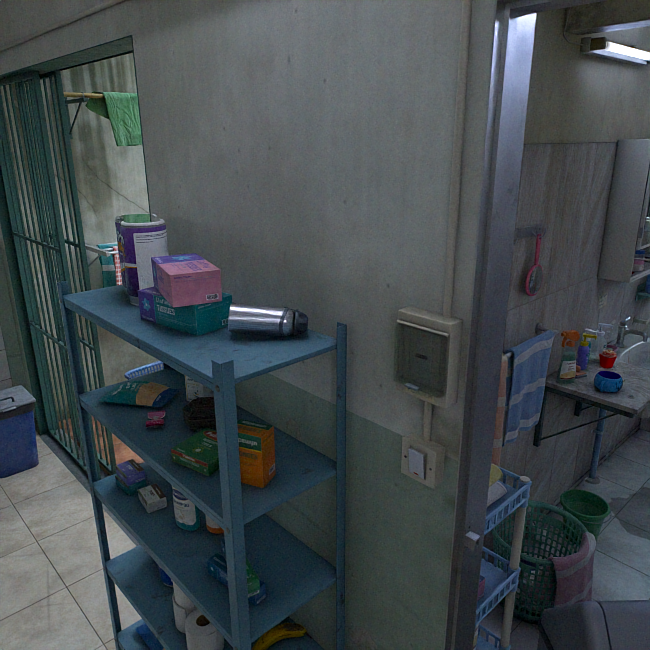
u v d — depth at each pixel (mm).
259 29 1255
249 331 1251
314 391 1399
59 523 2841
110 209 3791
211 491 1253
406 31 978
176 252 1769
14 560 2592
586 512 2764
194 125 1534
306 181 1251
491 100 897
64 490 3109
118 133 3379
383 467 1272
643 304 3204
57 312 3316
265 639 1593
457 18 903
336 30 1093
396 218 1086
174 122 1607
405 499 1242
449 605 1216
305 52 1167
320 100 1165
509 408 2085
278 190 1330
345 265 1219
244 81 1334
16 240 3306
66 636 2193
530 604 2194
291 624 1642
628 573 2491
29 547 2675
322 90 1155
